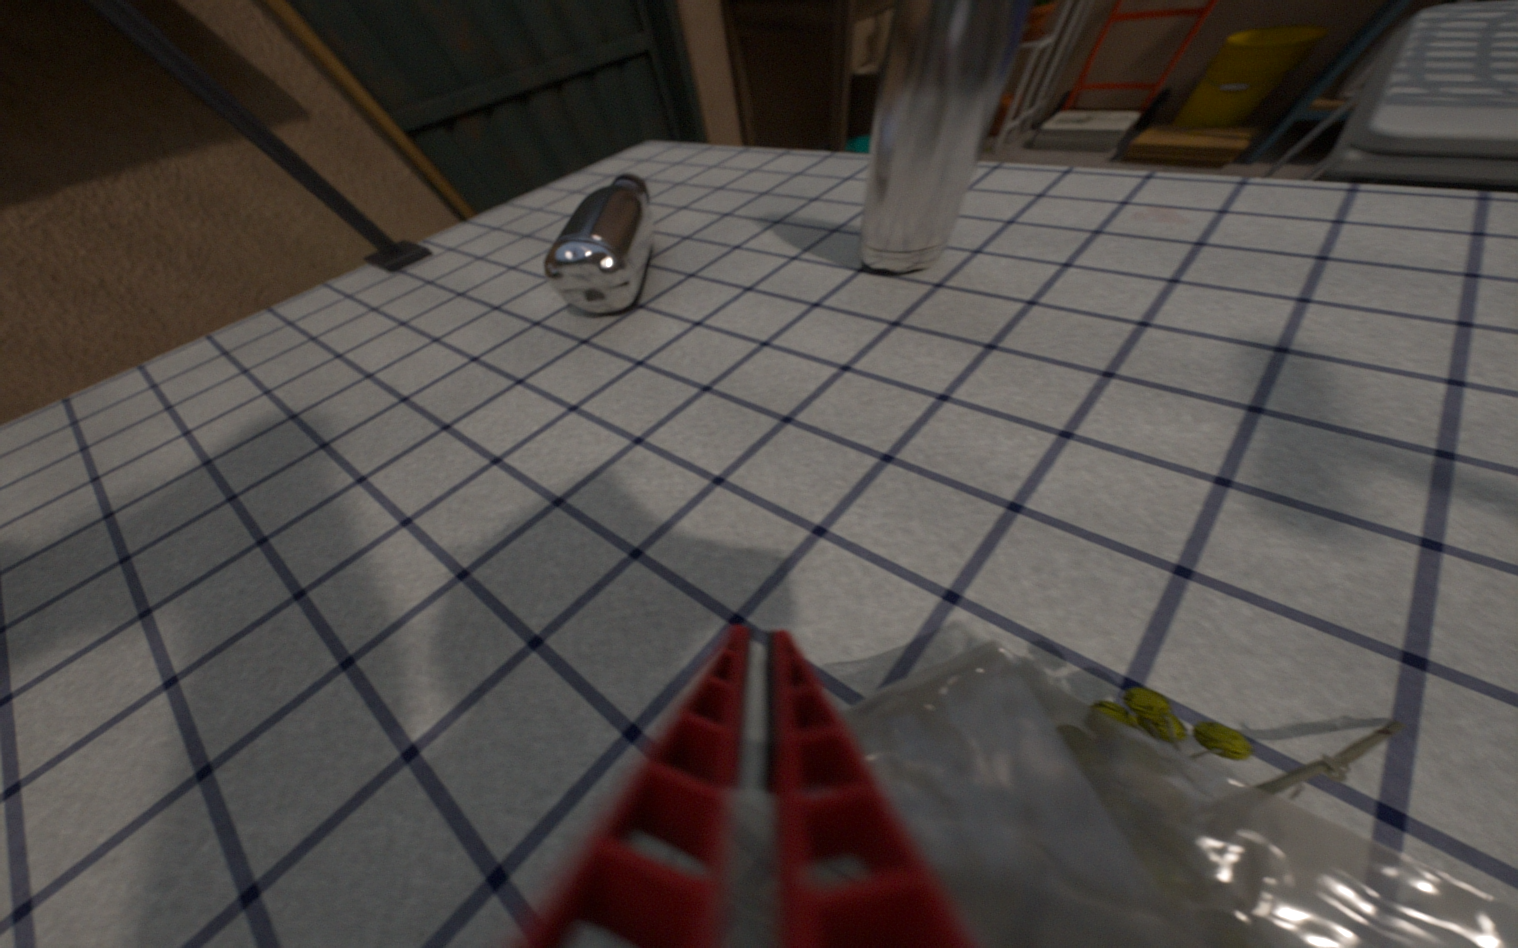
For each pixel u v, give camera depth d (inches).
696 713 2.56
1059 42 74.97
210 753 6.78
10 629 8.89
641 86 50.89
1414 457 7.05
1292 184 12.56
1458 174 13.17
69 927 5.65
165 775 6.67
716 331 11.99
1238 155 66.43
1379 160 13.73
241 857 5.87
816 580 7.16
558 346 12.63
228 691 7.38
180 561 9.41
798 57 60.19
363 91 28.29
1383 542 6.32
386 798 6.06
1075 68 76.73
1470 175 13.08
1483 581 5.85
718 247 15.14
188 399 13.70
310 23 31.47
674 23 46.26
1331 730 5.14
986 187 15.14
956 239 13.26
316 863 5.71
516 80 41.66
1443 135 12.69
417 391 12.20
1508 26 16.79
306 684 7.27
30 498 11.60
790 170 18.72
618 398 10.78
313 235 35.31
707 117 55.43
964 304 11.20
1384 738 4.88
